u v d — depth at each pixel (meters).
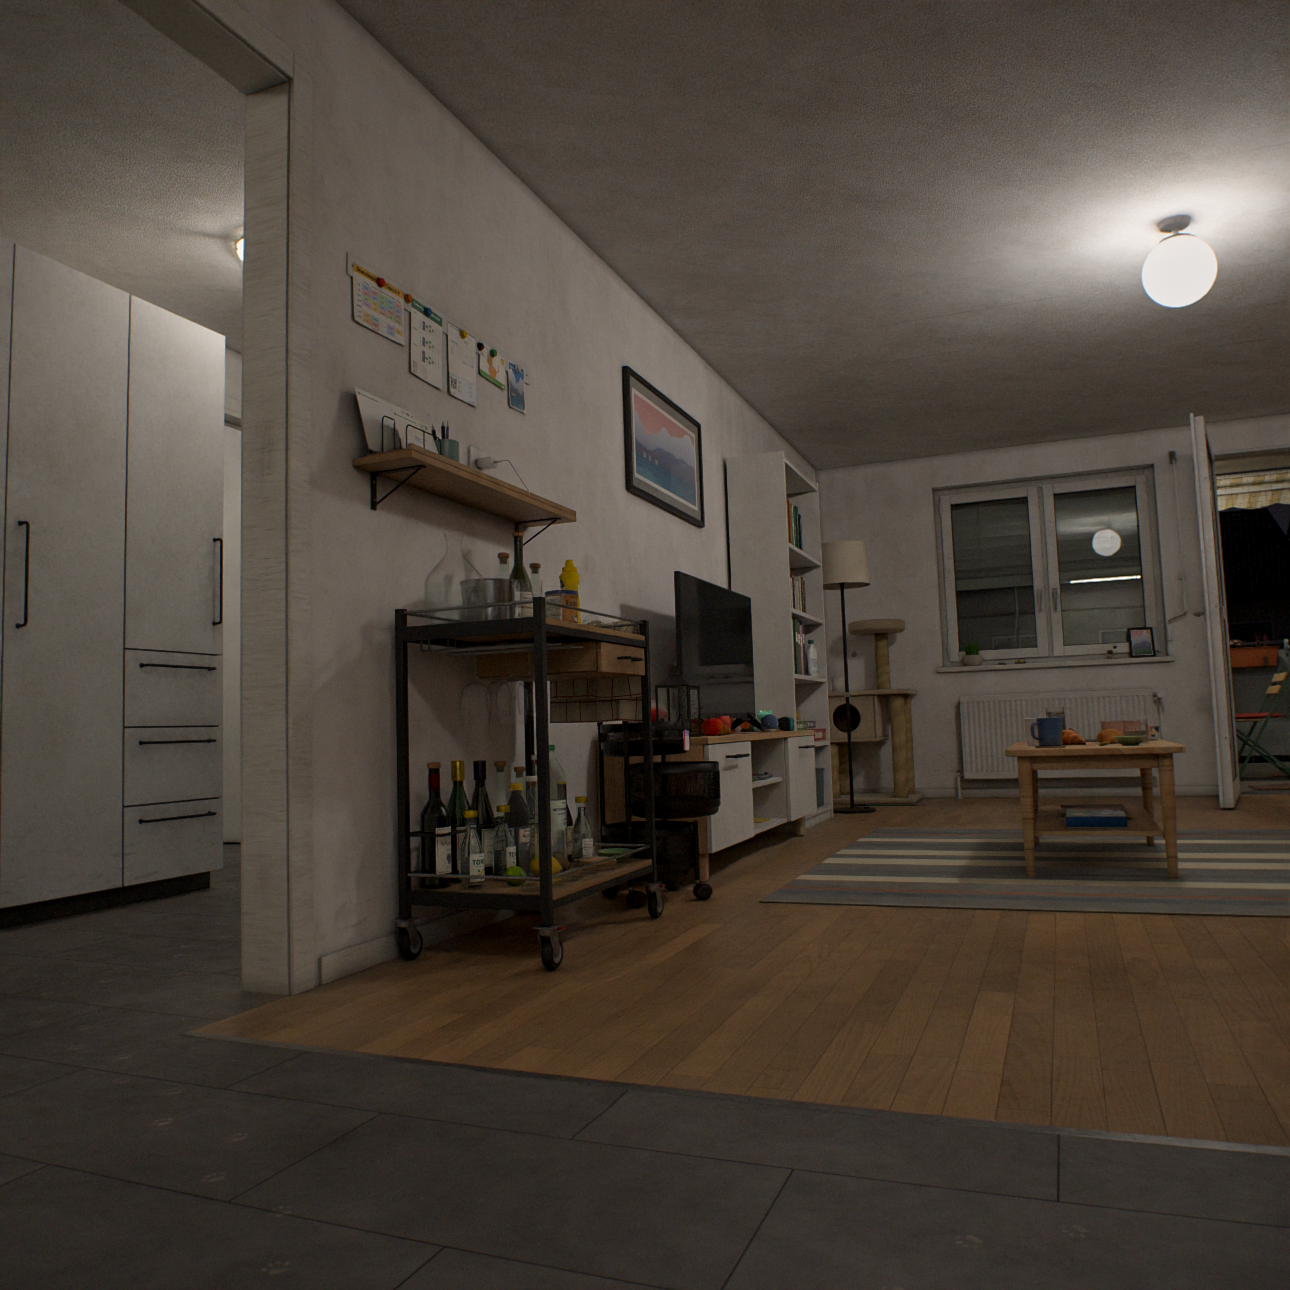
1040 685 6.705
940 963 2.244
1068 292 4.363
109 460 3.350
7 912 2.992
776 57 2.754
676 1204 1.147
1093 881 3.221
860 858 3.965
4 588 2.982
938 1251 1.022
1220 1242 1.011
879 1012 1.884
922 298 4.393
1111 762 3.306
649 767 2.900
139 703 3.406
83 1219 1.138
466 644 2.752
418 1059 1.690
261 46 2.206
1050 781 6.643
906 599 7.071
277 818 2.171
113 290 3.399
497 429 3.108
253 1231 1.106
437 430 2.798
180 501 3.622
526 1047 1.743
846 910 2.916
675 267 4.029
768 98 2.939
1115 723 3.742
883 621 6.719
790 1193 1.165
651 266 4.013
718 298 4.337
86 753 3.205
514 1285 0.985
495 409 3.103
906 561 7.087
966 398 5.801
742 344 4.876
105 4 2.448
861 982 2.106
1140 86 2.912
